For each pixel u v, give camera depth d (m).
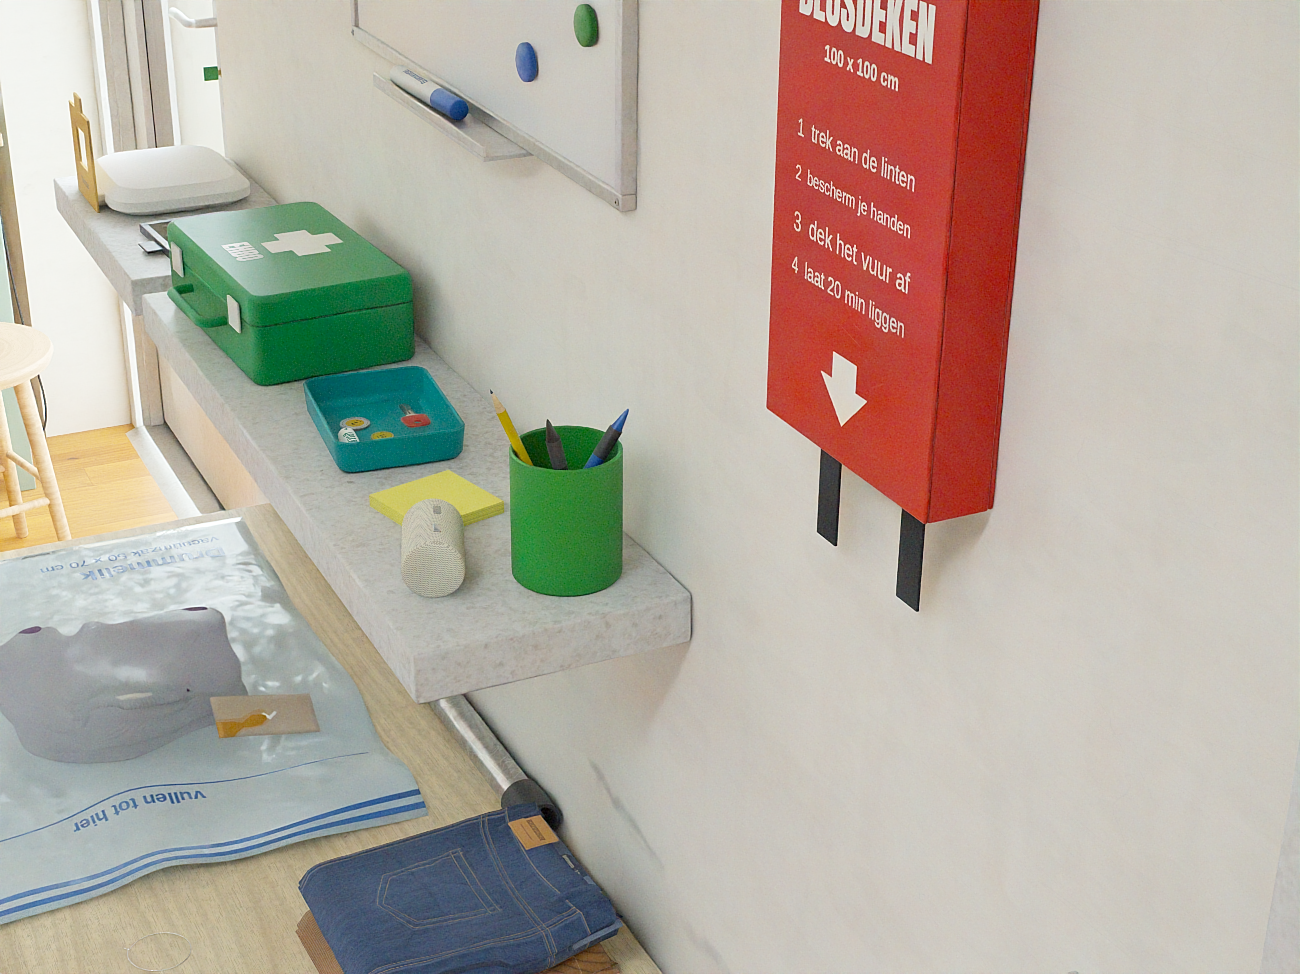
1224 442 0.916
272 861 1.777
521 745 1.886
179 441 4.380
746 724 1.431
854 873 1.323
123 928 1.689
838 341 1.125
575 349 1.592
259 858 1.780
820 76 1.091
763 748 1.413
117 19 4.078
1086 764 1.061
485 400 1.795
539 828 1.679
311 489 1.624
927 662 1.189
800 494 1.295
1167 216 0.923
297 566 2.282
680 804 1.566
